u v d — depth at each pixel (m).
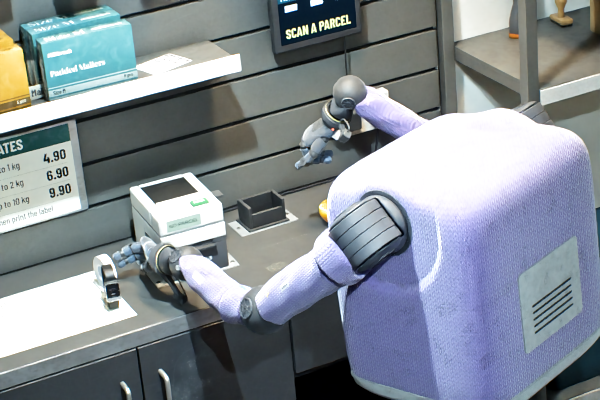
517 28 3.891
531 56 3.566
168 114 3.626
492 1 3.949
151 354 3.340
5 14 3.376
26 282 3.536
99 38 3.320
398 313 2.960
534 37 3.552
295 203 3.779
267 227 3.671
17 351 3.269
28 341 3.301
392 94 3.880
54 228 3.592
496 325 2.878
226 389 3.455
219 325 3.392
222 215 3.466
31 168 3.511
